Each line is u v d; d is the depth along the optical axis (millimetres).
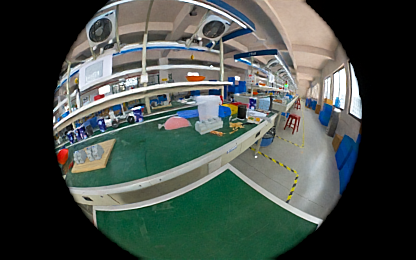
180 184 368
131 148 403
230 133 559
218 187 242
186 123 679
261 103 1958
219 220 138
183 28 1747
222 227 117
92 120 597
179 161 354
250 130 581
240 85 7676
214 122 614
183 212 159
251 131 568
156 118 867
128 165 287
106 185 147
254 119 700
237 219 133
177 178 345
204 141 493
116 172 229
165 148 432
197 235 96
